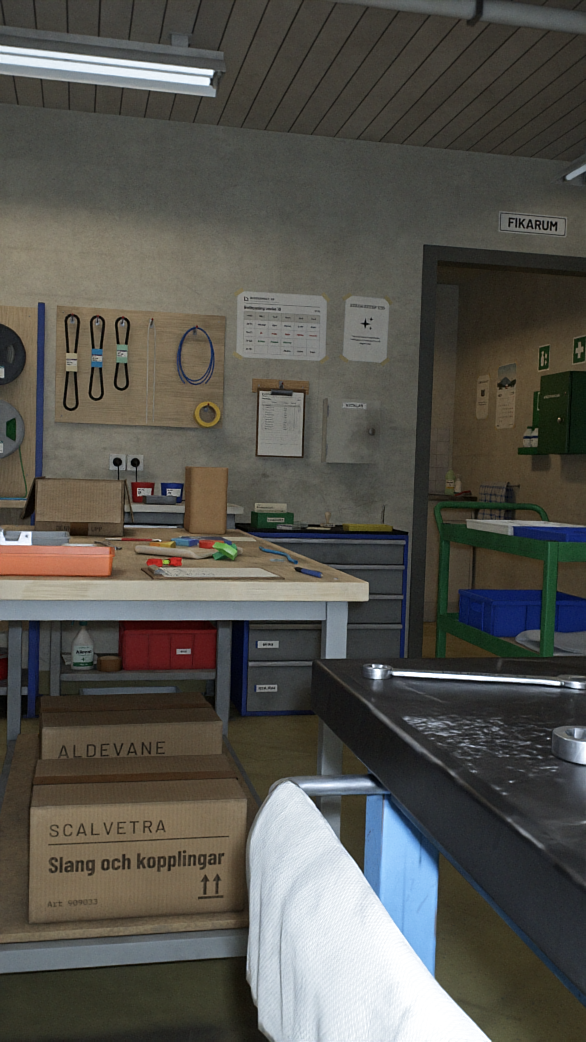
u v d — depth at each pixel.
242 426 4.711
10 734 3.111
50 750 2.191
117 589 1.732
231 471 4.713
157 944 1.822
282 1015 0.598
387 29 3.549
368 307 4.798
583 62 3.777
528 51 3.695
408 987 0.440
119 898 1.868
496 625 3.260
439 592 3.590
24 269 4.464
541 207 4.948
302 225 4.709
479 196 4.879
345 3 3.146
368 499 4.860
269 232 4.679
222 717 3.246
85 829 1.847
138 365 4.580
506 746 0.595
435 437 7.685
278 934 0.617
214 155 4.604
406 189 4.801
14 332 4.300
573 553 2.785
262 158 4.650
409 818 0.752
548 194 4.951
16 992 2.011
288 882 0.612
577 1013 1.998
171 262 4.595
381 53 3.753
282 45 3.710
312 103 4.287
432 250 4.835
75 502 2.740
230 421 4.697
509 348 6.739
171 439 4.646
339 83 4.056
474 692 0.740
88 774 2.025
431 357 4.868
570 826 0.462
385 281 4.809
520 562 6.511
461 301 7.603
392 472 4.877
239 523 4.709
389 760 0.640
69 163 4.475
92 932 1.828
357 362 4.805
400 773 0.618
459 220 4.865
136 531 3.024
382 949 0.476
